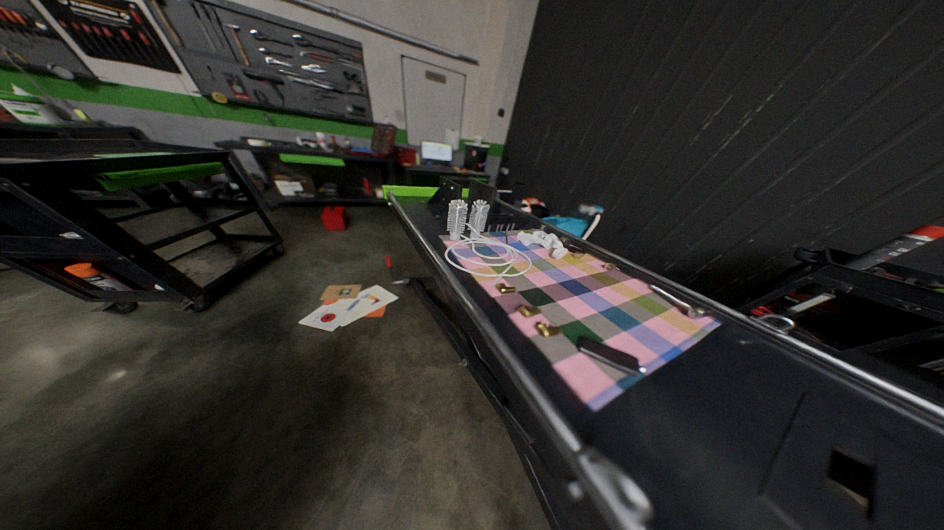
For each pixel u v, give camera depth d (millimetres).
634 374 338
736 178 1370
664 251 1802
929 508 242
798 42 1088
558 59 2207
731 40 1262
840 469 404
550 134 2508
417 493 657
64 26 1567
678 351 404
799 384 374
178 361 898
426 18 2268
